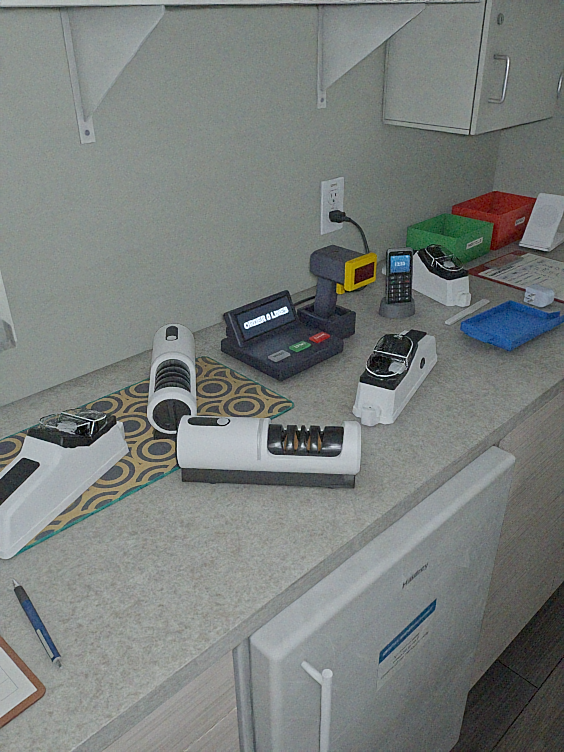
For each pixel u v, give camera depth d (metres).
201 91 1.085
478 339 1.174
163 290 1.175
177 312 1.216
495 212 1.845
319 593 0.801
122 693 0.595
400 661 0.995
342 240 1.476
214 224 1.203
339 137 1.352
